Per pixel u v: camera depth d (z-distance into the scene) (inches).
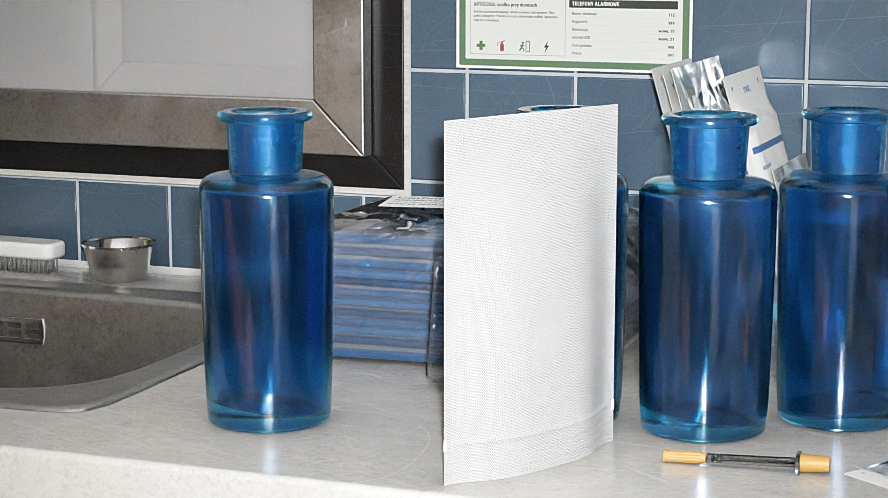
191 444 50.40
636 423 52.48
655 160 67.08
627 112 67.18
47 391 55.61
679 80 58.17
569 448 48.64
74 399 54.70
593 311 49.03
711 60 62.18
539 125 47.37
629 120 67.20
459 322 46.31
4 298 71.33
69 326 70.43
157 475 48.71
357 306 59.66
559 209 47.67
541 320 47.45
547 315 47.57
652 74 60.18
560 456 48.44
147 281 72.74
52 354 70.78
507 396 47.07
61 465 49.67
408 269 58.81
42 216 76.06
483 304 46.48
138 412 53.64
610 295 49.94
